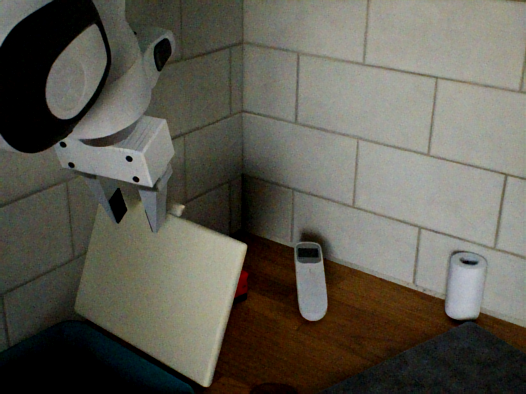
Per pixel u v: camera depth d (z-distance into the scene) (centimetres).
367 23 92.2
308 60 99.0
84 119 56.0
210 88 100.8
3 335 81.7
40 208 81.5
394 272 102.0
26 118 44.3
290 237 110.9
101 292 79.0
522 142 85.6
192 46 95.5
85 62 47.4
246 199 113.7
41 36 43.9
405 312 95.0
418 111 92.0
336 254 106.9
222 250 69.8
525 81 83.1
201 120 100.9
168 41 62.6
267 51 102.4
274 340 88.8
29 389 79.0
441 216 94.9
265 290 99.2
